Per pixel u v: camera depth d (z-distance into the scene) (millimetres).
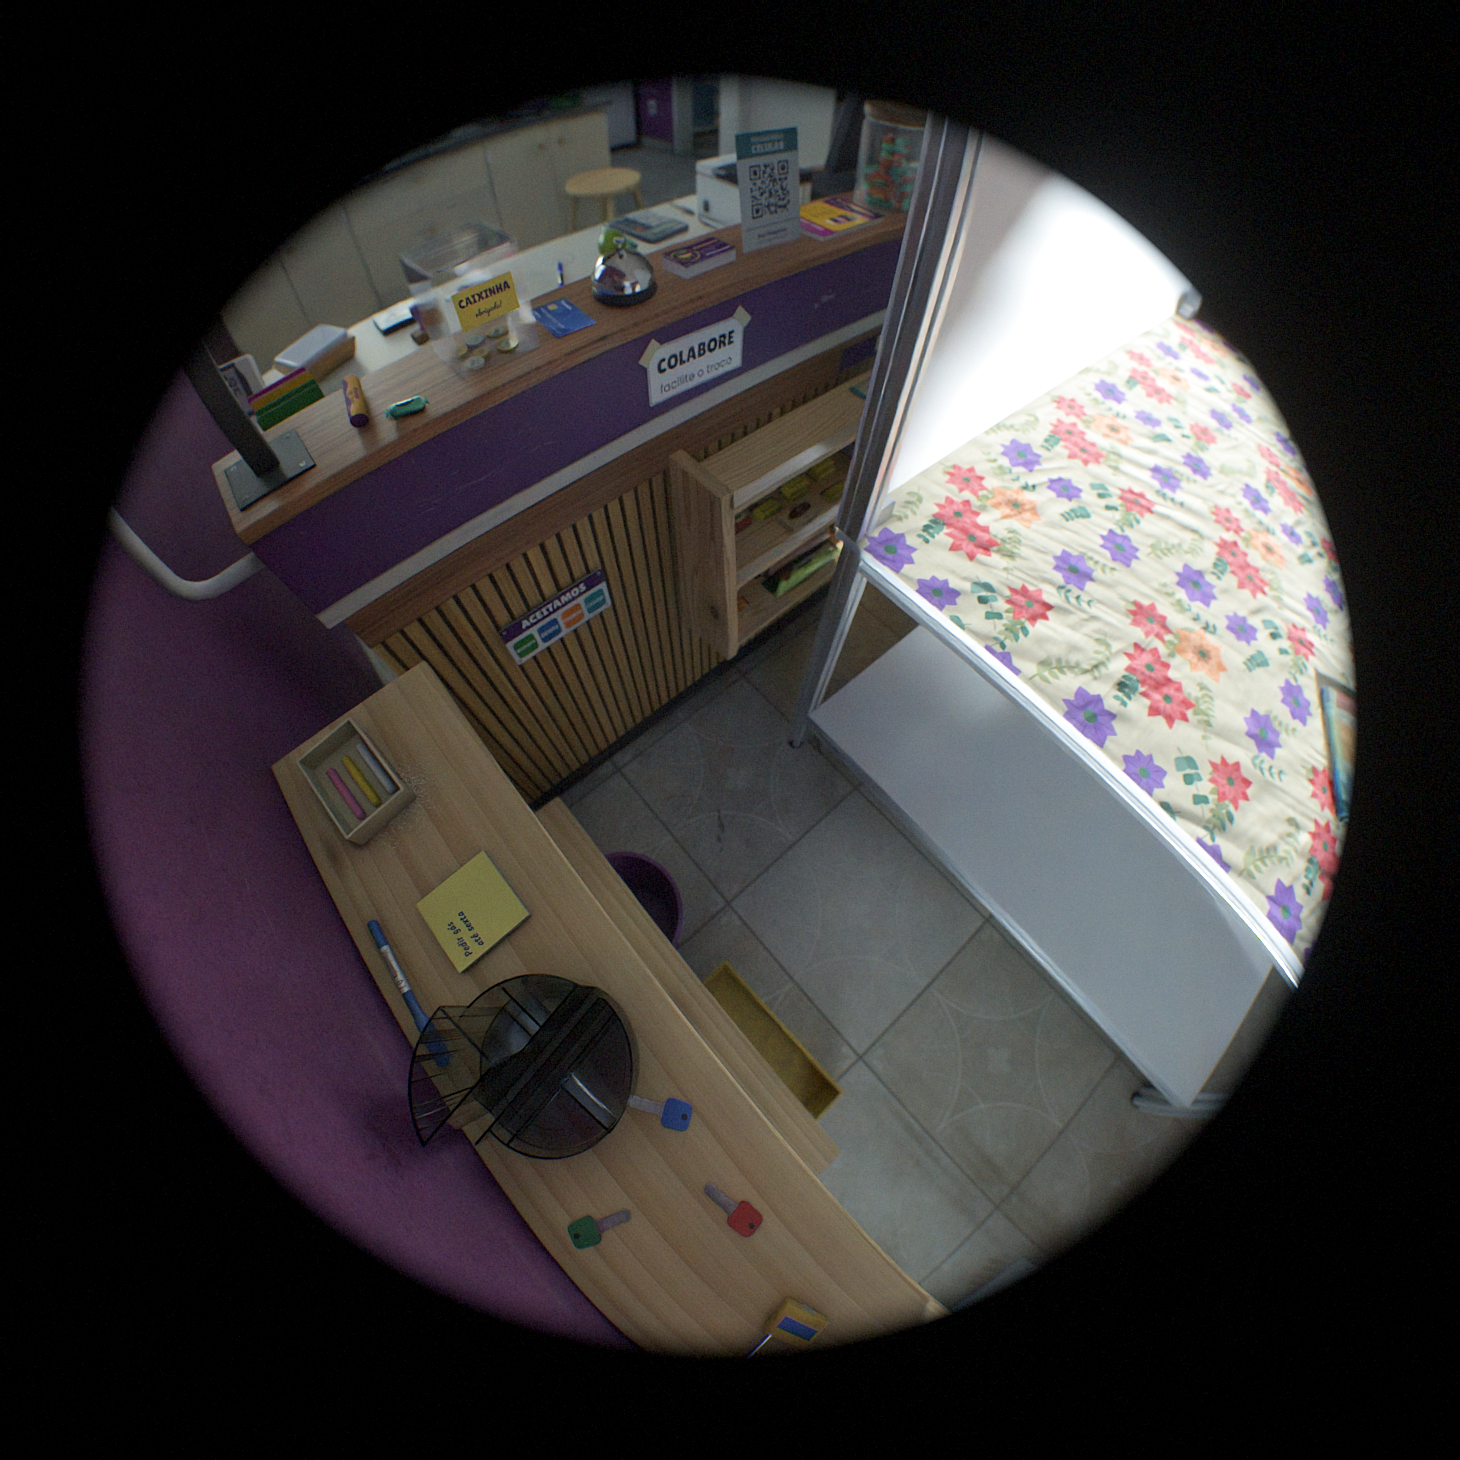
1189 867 656
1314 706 698
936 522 835
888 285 876
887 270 846
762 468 899
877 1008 1259
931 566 796
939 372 691
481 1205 354
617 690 1268
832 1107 1169
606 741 1431
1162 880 1152
